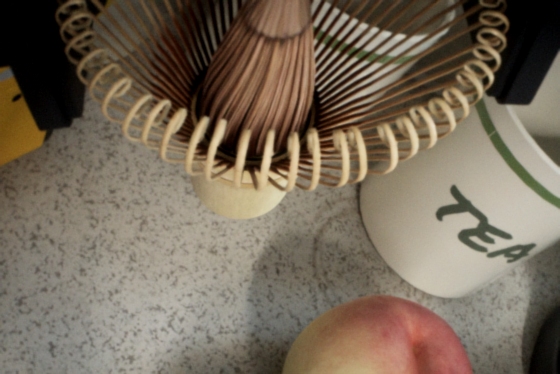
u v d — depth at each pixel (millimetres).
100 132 353
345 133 140
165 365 332
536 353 445
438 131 356
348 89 145
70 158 340
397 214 391
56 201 330
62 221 328
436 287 415
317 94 156
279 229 388
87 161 345
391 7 128
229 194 173
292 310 376
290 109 134
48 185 330
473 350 428
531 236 361
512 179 331
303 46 117
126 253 340
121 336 326
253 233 379
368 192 411
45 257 319
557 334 436
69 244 327
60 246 324
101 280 329
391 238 401
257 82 123
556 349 430
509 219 351
